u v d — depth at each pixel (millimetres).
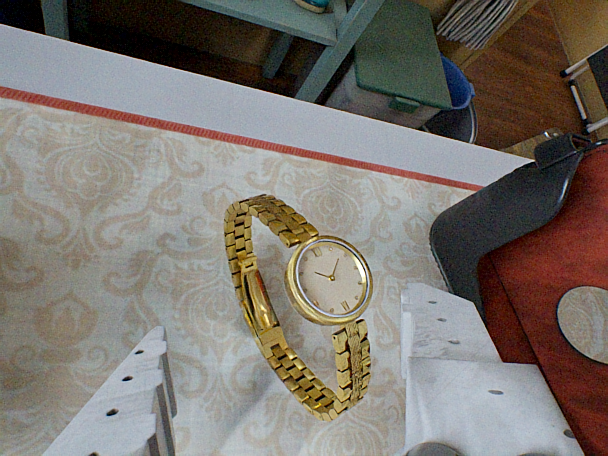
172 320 146
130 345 138
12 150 145
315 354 163
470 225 182
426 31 1140
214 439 138
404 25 1108
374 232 197
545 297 196
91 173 153
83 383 129
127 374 81
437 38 1355
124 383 78
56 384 126
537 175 158
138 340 139
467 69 1923
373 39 1032
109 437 64
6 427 117
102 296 140
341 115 220
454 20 1193
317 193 191
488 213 173
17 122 149
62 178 148
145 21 1223
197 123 182
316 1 869
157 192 160
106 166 156
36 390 123
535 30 2350
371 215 200
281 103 206
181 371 141
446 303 101
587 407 189
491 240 174
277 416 148
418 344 82
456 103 1366
